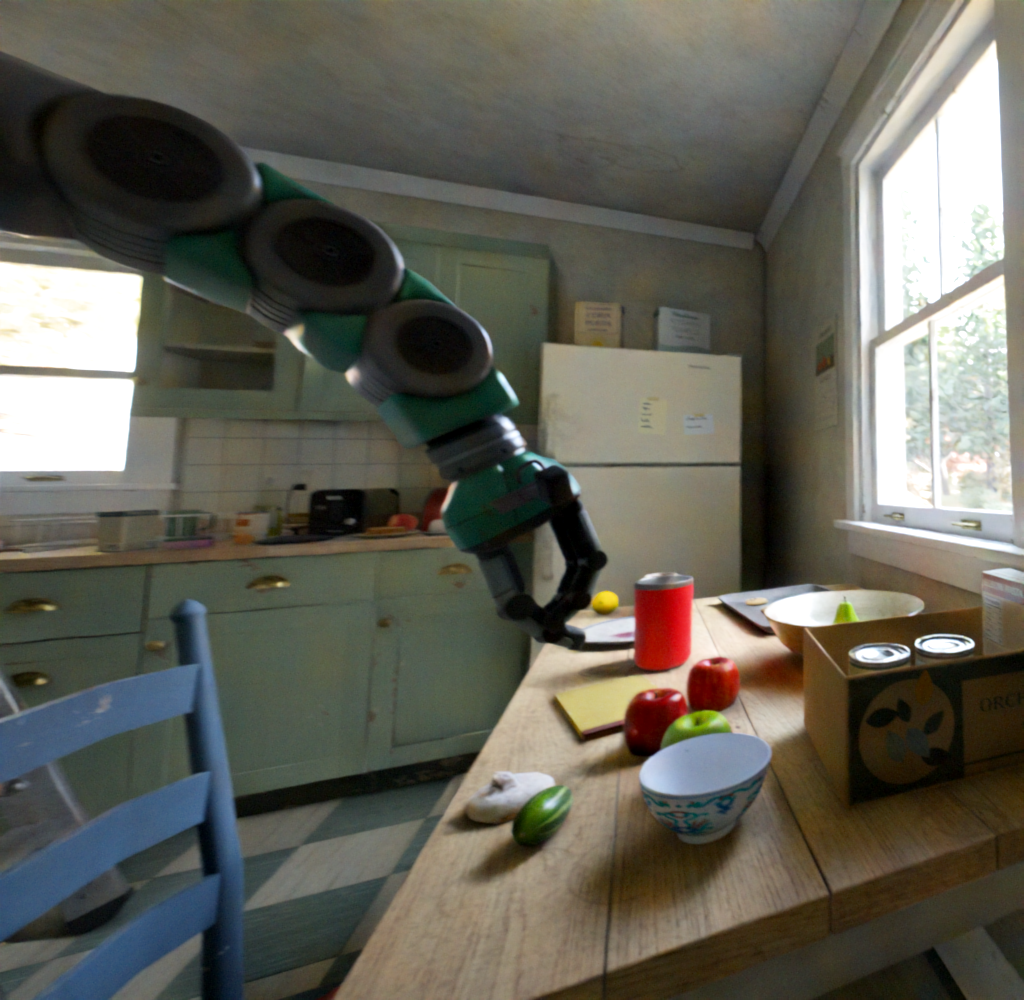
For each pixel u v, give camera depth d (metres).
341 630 1.963
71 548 1.934
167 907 0.623
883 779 0.581
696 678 0.809
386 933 0.420
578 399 2.219
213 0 1.657
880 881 0.470
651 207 2.945
